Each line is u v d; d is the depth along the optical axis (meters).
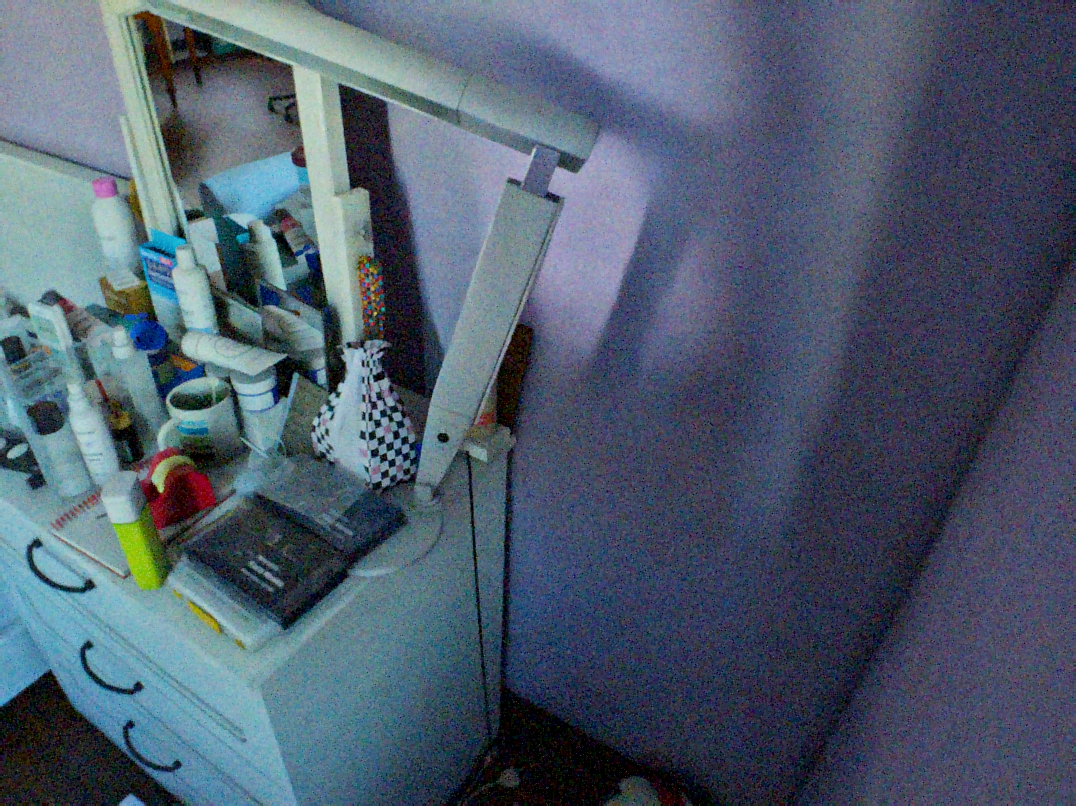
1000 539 0.507
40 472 0.922
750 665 1.098
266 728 0.809
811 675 1.041
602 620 1.235
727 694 1.157
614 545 1.130
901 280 0.720
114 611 0.967
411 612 0.998
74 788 1.381
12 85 1.439
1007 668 0.376
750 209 0.769
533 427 1.101
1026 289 0.662
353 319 0.915
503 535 1.187
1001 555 0.486
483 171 0.927
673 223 0.823
